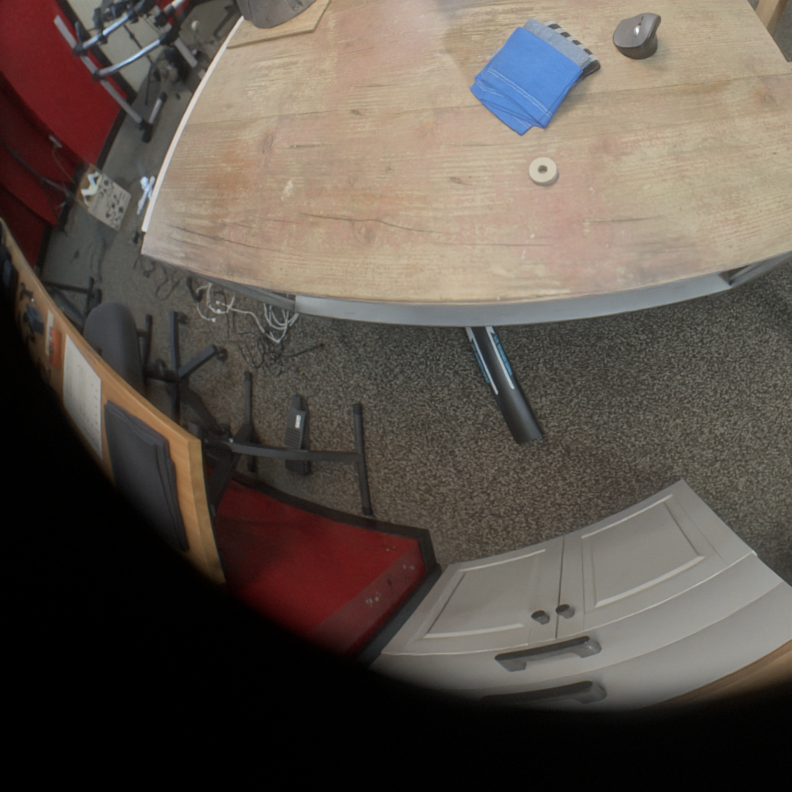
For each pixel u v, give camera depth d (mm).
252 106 521
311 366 730
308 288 344
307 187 437
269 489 349
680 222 449
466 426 712
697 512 431
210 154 441
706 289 830
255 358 679
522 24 682
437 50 631
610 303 807
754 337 915
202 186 398
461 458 641
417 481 561
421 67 603
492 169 487
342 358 777
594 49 646
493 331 864
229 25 1783
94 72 701
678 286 837
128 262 664
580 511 557
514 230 434
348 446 584
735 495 569
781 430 699
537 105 535
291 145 479
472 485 585
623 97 579
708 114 564
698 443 702
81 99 751
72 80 671
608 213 455
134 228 784
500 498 567
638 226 445
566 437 720
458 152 501
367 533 346
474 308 775
